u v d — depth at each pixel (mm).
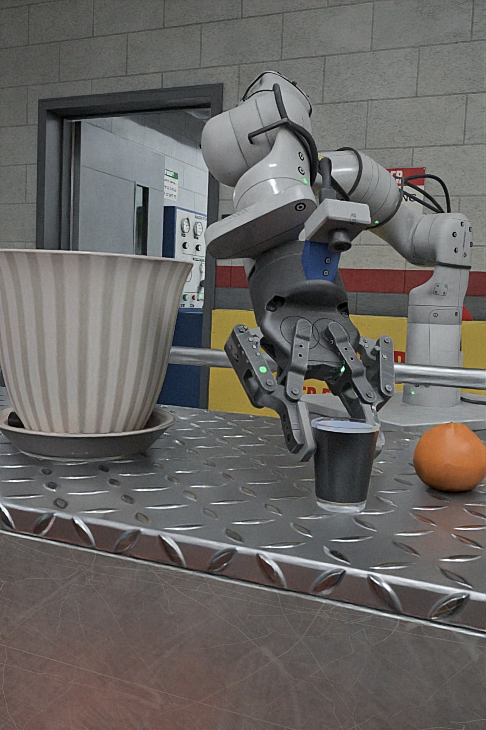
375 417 519
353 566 386
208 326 3403
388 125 3012
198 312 5165
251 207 538
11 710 485
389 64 2994
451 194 2929
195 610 422
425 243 1203
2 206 3862
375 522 467
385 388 531
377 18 3002
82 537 452
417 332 1219
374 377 554
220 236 540
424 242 1204
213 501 499
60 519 458
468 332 2468
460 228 1189
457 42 2882
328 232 515
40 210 3750
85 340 570
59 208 3849
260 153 653
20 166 3796
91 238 4052
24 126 3769
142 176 4507
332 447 474
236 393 2837
